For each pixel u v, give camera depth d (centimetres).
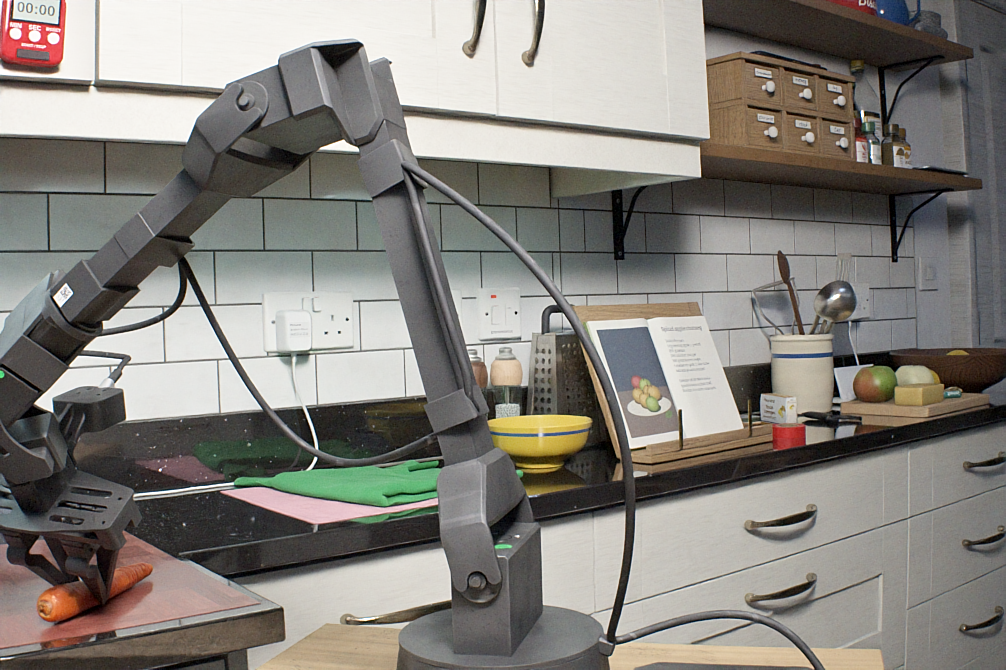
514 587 58.4
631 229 193.5
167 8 104.4
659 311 174.9
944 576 197.0
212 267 144.4
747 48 216.6
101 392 82.3
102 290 65.5
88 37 99.4
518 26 132.4
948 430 192.4
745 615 58.7
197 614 80.8
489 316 172.3
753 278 214.9
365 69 60.6
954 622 200.1
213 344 144.4
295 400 152.0
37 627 76.7
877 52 231.7
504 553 57.7
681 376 169.4
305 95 58.9
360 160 61.1
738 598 157.9
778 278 220.0
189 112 108.2
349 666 79.6
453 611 57.9
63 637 74.3
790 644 167.3
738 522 157.7
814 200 228.4
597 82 140.6
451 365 60.1
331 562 115.7
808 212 226.9
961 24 264.2
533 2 133.9
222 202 67.3
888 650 184.7
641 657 79.6
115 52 101.1
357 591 117.6
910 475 188.4
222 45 108.1
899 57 236.5
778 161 187.2
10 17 92.8
